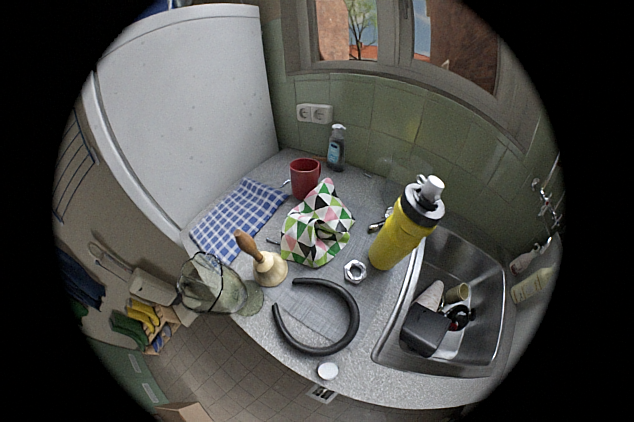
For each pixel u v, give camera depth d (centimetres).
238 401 34.9
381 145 42.2
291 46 33.1
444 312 29.4
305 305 24.7
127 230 44.1
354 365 15.8
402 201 16.5
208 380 43.1
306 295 26.1
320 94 41.0
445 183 34.2
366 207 40.3
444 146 27.9
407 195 15.8
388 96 29.7
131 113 11.4
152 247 65.2
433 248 38.9
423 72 21.9
